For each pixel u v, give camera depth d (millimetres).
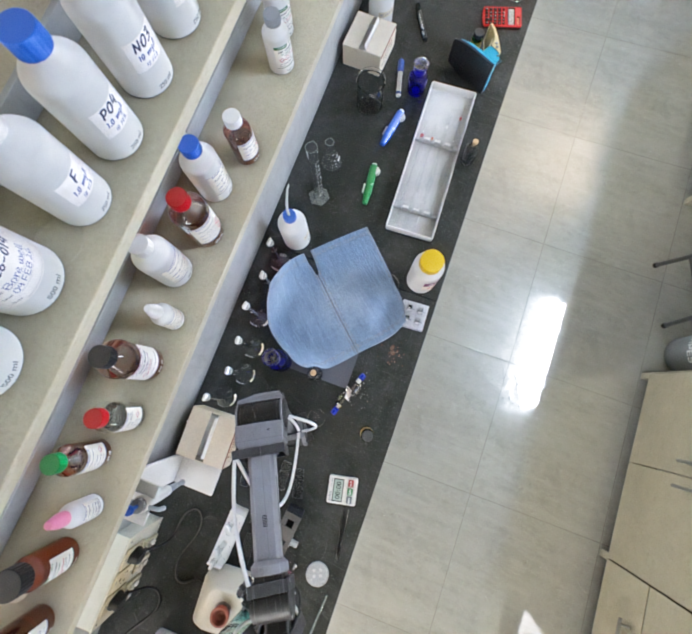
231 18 507
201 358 1067
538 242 2086
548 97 2227
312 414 1118
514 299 2037
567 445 1911
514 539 1846
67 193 398
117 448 704
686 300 2019
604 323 2007
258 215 1109
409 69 1298
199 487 1082
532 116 2210
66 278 445
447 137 1250
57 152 374
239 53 836
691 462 1458
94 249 450
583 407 1940
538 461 1902
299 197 1229
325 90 1291
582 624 1784
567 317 2016
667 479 1586
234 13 509
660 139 2171
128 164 467
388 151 1250
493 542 1845
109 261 447
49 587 669
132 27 405
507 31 1315
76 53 369
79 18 382
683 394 1650
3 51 495
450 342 2006
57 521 597
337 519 1070
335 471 1091
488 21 1312
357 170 1241
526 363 1981
